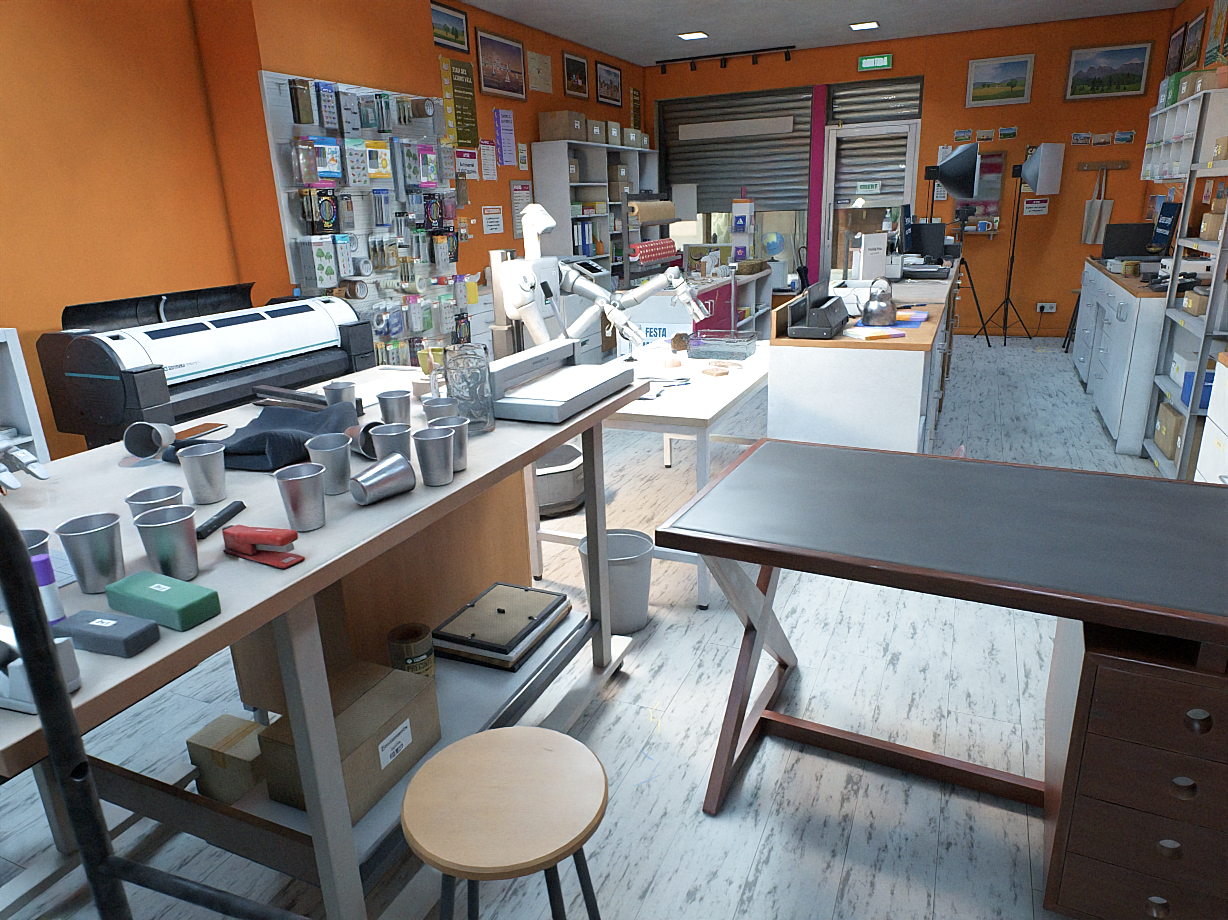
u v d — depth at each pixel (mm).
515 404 1949
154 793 1586
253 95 3904
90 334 3054
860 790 2042
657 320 5248
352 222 4324
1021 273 8039
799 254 8278
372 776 1622
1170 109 5110
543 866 1074
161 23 3772
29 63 3273
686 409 2857
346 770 1548
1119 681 1428
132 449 1779
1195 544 1618
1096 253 7731
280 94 3912
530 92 6827
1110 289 5110
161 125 3818
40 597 773
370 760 1612
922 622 2827
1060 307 7988
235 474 1648
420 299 4710
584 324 3603
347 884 1419
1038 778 2060
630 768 2154
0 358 2773
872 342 3010
